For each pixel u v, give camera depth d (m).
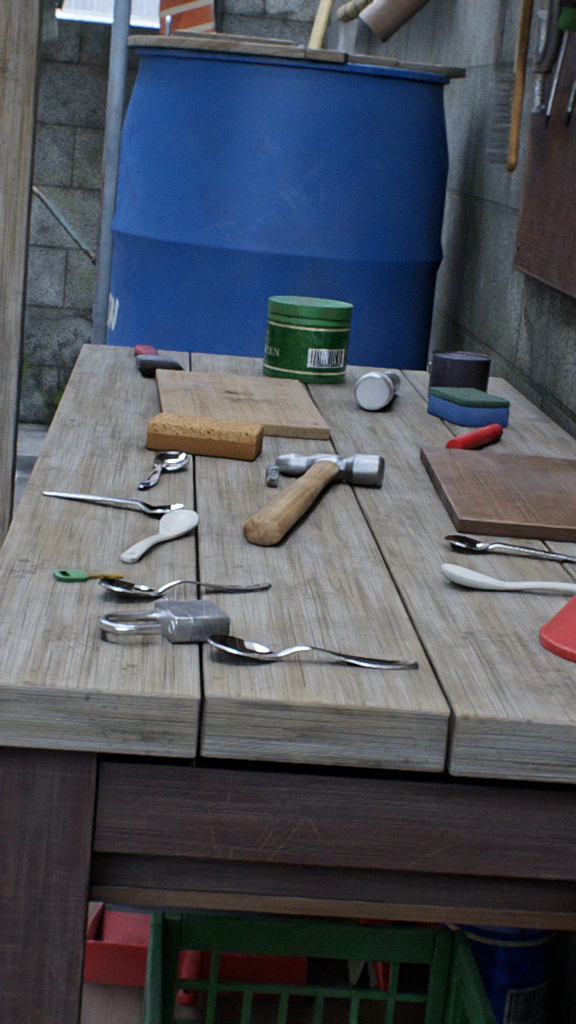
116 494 1.564
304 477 1.603
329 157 2.737
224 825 1.113
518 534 1.540
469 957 1.647
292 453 1.708
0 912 1.106
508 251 2.600
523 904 1.191
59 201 6.228
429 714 1.066
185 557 1.369
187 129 2.770
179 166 2.784
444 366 2.261
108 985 1.946
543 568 1.442
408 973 2.039
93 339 4.858
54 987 1.119
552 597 1.354
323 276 2.780
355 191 2.765
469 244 2.943
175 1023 1.700
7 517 2.654
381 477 1.691
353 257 2.782
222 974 1.944
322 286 2.783
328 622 1.229
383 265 2.817
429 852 1.125
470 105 3.042
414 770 1.075
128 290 2.902
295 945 1.686
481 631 1.243
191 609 1.163
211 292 2.791
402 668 1.137
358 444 1.918
